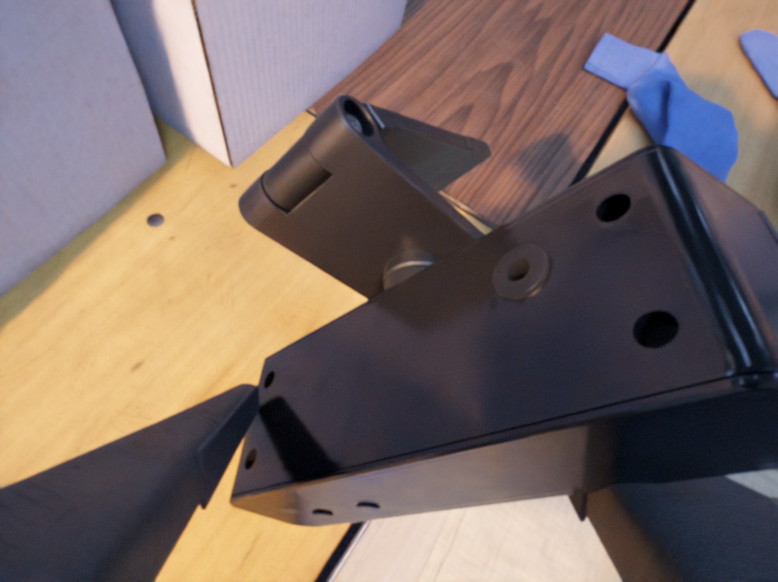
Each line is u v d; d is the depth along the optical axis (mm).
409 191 87
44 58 234
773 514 64
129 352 290
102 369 283
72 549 56
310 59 362
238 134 342
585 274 64
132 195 340
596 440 58
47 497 66
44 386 274
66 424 267
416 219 93
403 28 470
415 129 96
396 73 438
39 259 303
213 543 251
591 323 60
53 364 281
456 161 119
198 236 333
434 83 439
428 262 99
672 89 425
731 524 61
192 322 304
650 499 68
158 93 344
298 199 92
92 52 254
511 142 418
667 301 54
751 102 494
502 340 69
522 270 75
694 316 51
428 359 79
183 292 312
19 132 244
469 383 70
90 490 68
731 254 54
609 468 67
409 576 256
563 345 61
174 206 341
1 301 293
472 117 426
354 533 901
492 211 379
